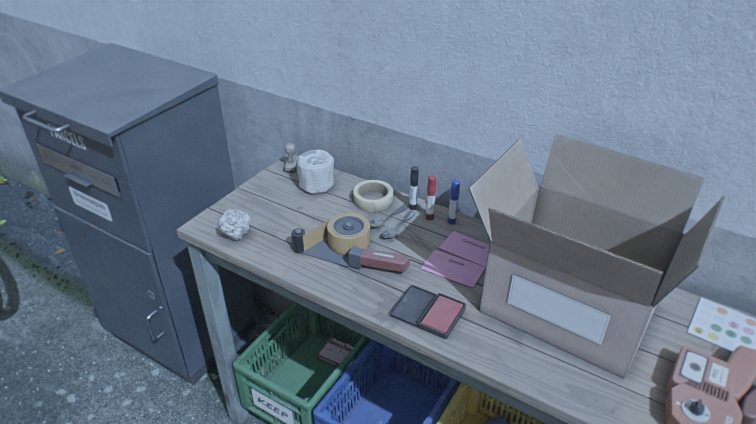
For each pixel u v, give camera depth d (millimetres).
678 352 1140
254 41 1630
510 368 1109
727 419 976
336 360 1946
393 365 1928
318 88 1591
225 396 1843
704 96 1087
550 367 1111
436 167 1512
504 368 1109
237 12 1608
